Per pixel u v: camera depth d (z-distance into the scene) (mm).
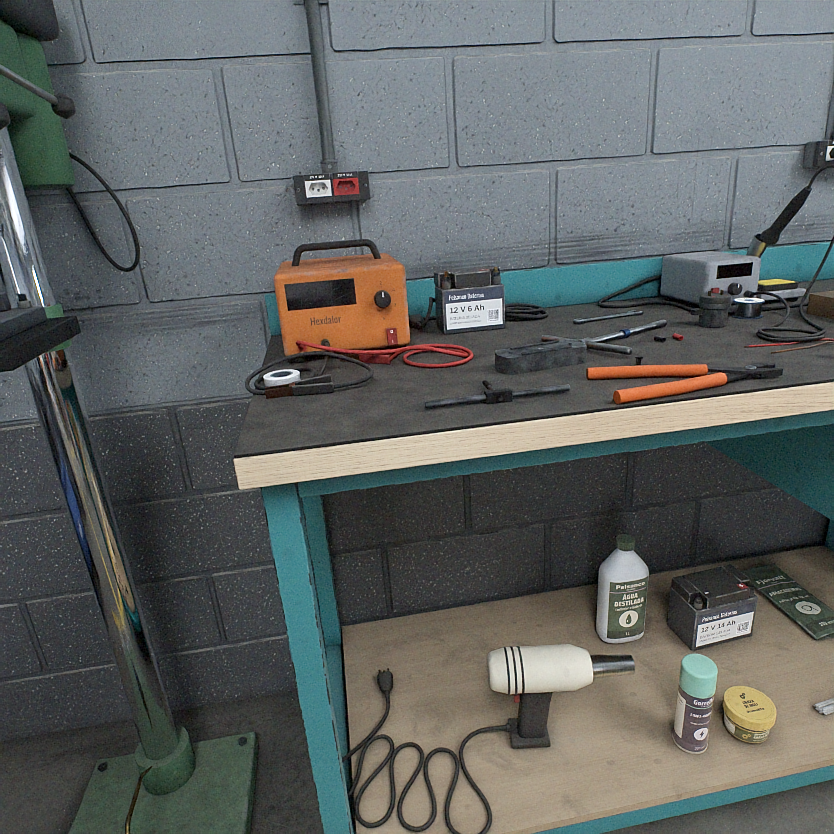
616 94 1122
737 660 1211
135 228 1064
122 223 1059
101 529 988
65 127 995
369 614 1427
